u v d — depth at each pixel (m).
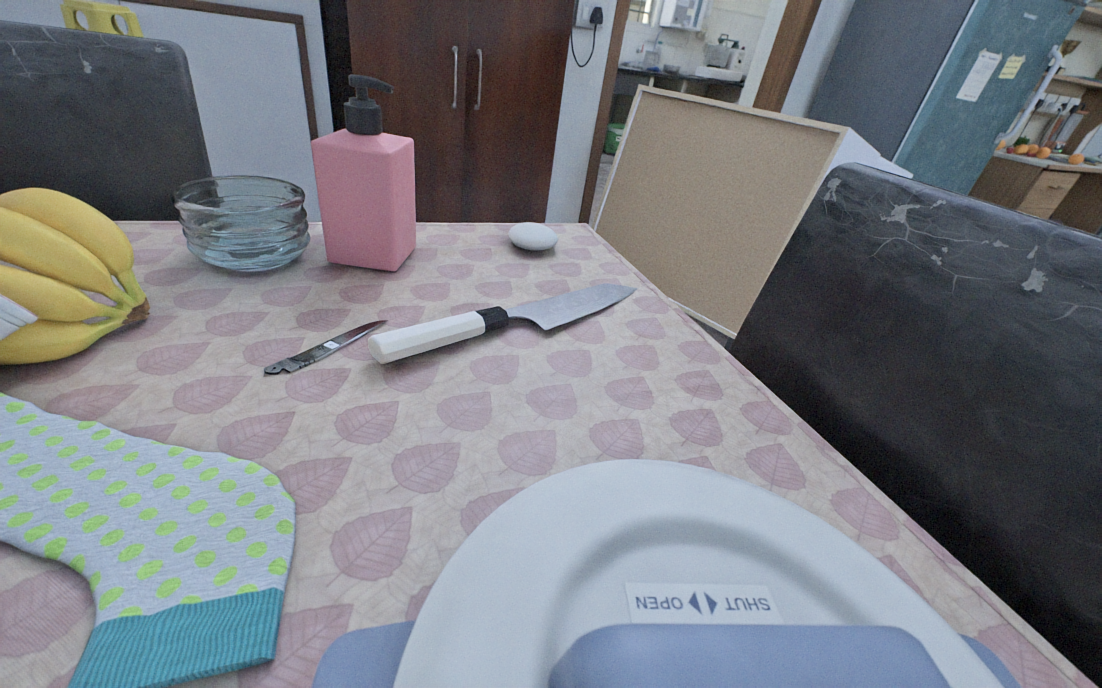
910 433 0.349
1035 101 1.971
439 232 0.620
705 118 1.662
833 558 0.170
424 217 1.928
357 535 0.249
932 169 2.078
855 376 0.390
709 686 0.108
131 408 0.302
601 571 0.160
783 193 1.504
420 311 0.447
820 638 0.121
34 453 0.257
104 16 1.079
